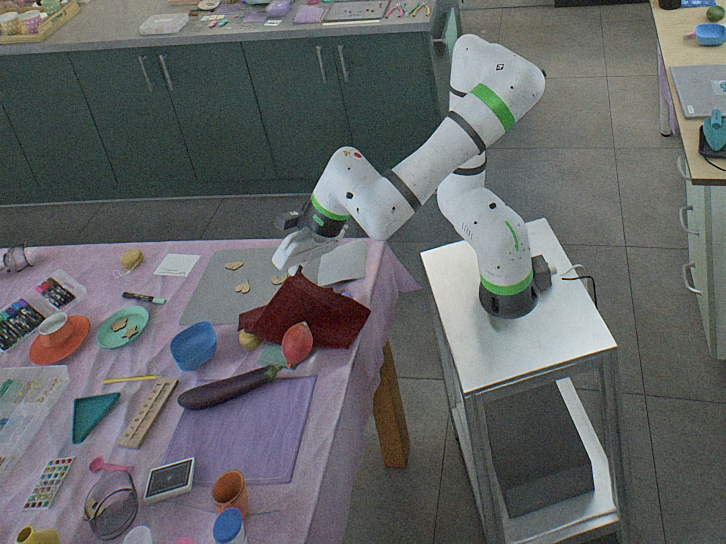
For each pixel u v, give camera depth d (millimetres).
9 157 3700
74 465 1775
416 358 2754
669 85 2646
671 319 2756
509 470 2125
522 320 1971
